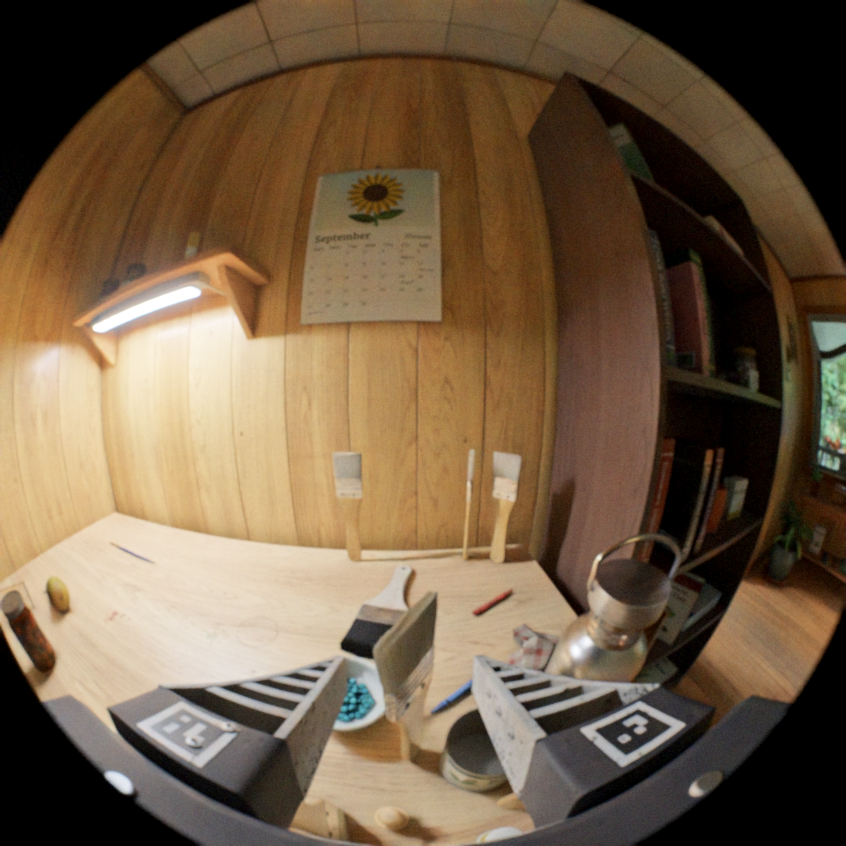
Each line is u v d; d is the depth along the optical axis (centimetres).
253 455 55.5
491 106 42.8
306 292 50.4
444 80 39.8
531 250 51.7
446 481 58.5
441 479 58.4
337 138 43.9
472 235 50.8
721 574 49.5
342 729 15.9
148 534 47.7
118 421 51.6
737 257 25.8
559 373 54.3
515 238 51.2
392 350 53.9
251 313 49.2
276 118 40.0
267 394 53.8
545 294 53.5
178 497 56.0
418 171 46.7
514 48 24.9
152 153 31.4
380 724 19.3
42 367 23.3
